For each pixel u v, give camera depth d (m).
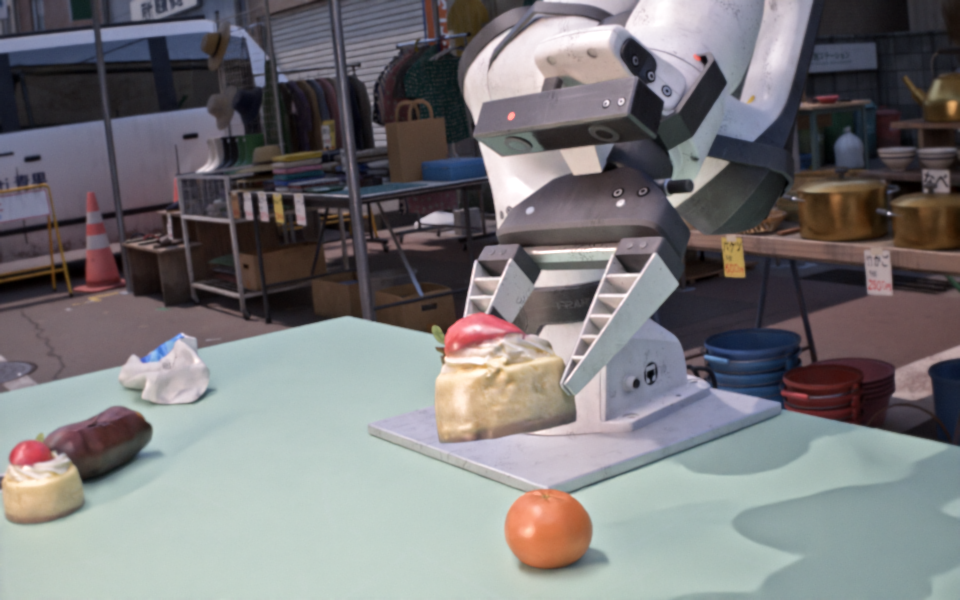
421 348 1.594
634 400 1.136
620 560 0.834
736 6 0.758
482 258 0.738
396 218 10.016
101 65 7.526
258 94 7.282
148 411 1.393
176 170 9.076
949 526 0.817
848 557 0.790
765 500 0.917
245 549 0.923
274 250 6.713
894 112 12.561
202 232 7.173
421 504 0.992
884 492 0.901
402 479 1.061
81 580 0.881
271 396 1.410
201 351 1.718
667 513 0.914
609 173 0.702
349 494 1.034
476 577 0.831
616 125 0.654
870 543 0.808
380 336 1.699
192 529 0.978
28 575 0.897
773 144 0.833
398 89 8.268
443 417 0.640
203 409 1.378
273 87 7.431
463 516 0.954
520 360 0.630
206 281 7.051
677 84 0.711
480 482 1.033
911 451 0.986
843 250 2.709
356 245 4.797
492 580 0.823
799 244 2.824
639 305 0.643
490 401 0.621
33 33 8.549
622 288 0.658
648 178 0.683
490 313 0.705
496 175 1.120
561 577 0.816
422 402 1.318
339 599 0.814
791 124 0.855
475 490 1.014
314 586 0.840
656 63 0.703
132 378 1.428
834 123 12.074
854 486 0.922
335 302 6.090
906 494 0.890
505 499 0.984
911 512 0.853
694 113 0.709
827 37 12.564
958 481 0.902
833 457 0.996
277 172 5.607
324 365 1.549
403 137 5.381
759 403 1.140
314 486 1.064
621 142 0.675
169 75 9.055
